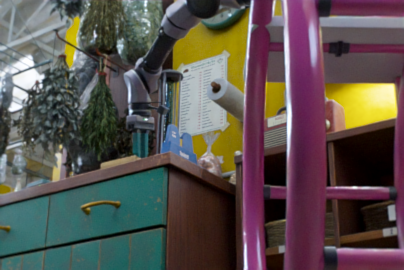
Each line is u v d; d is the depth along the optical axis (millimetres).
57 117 2769
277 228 2086
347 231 1943
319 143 885
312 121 886
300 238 885
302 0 952
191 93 2823
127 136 2788
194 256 1987
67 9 3035
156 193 1955
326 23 1509
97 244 2013
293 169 886
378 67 1663
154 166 1986
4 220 2269
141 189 1990
